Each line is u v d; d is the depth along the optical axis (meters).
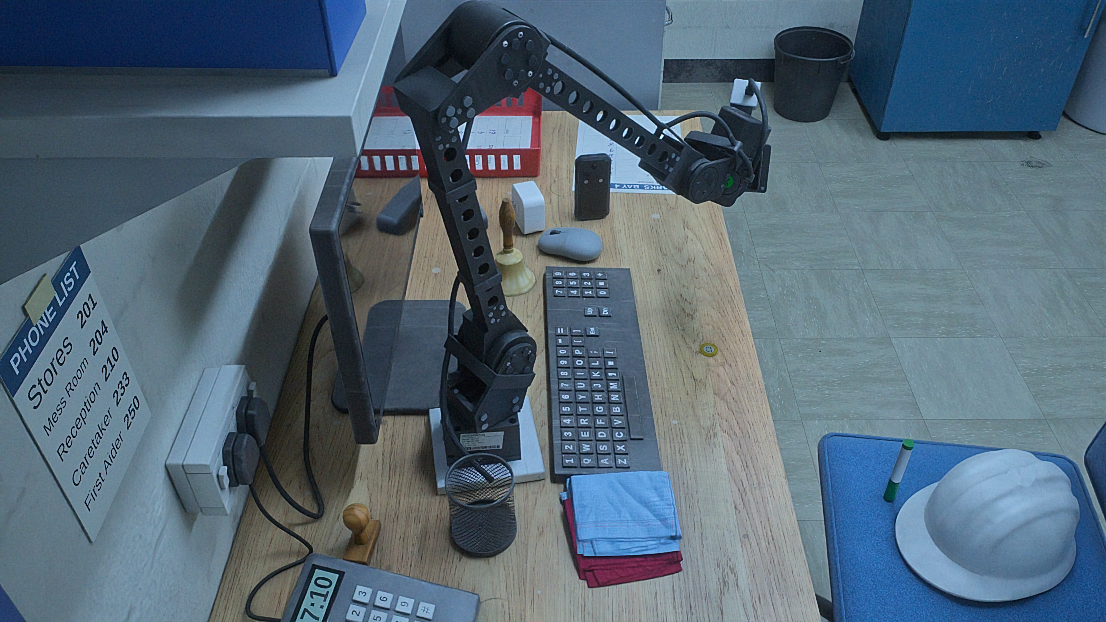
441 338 1.397
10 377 0.675
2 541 0.669
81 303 0.776
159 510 0.932
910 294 2.637
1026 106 3.168
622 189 1.728
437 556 1.117
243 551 1.124
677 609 1.062
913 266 2.736
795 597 1.073
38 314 0.711
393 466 1.224
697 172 1.173
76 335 0.768
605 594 1.077
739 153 1.198
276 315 1.321
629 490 1.157
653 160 1.130
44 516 0.724
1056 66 3.072
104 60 0.439
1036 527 1.328
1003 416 2.277
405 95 0.884
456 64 0.933
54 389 0.734
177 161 0.487
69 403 0.756
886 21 3.158
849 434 1.633
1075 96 3.335
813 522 2.038
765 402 1.310
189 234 1.011
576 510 1.137
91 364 0.792
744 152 1.221
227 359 1.125
